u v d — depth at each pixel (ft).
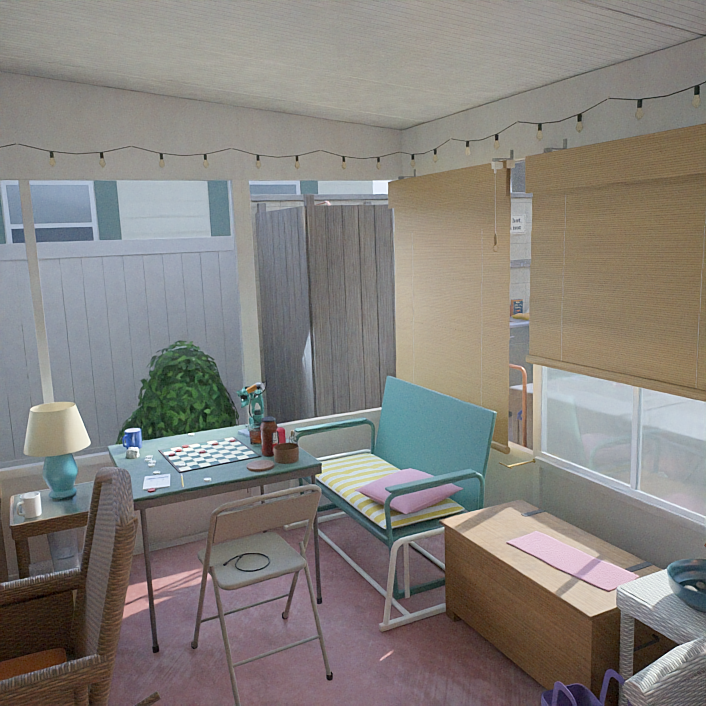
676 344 8.245
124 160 11.897
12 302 16.604
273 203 18.930
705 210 7.762
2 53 9.934
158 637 10.131
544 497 11.393
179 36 8.809
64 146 11.457
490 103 11.485
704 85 7.969
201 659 9.555
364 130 13.813
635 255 8.691
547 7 7.291
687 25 7.652
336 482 12.126
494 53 8.912
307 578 9.254
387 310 16.753
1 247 16.324
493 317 11.463
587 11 7.353
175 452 11.188
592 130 9.556
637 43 8.287
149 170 12.100
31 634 7.596
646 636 8.005
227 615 10.655
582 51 8.675
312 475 10.419
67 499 10.845
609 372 9.184
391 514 10.651
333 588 11.351
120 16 8.167
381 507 10.897
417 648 9.617
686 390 8.107
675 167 7.939
